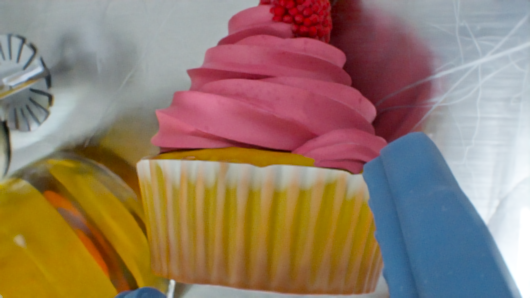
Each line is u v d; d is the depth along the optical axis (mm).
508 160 164
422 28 162
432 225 69
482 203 172
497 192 168
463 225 66
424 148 88
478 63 158
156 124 213
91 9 208
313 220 132
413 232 71
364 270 142
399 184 82
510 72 155
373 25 167
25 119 242
